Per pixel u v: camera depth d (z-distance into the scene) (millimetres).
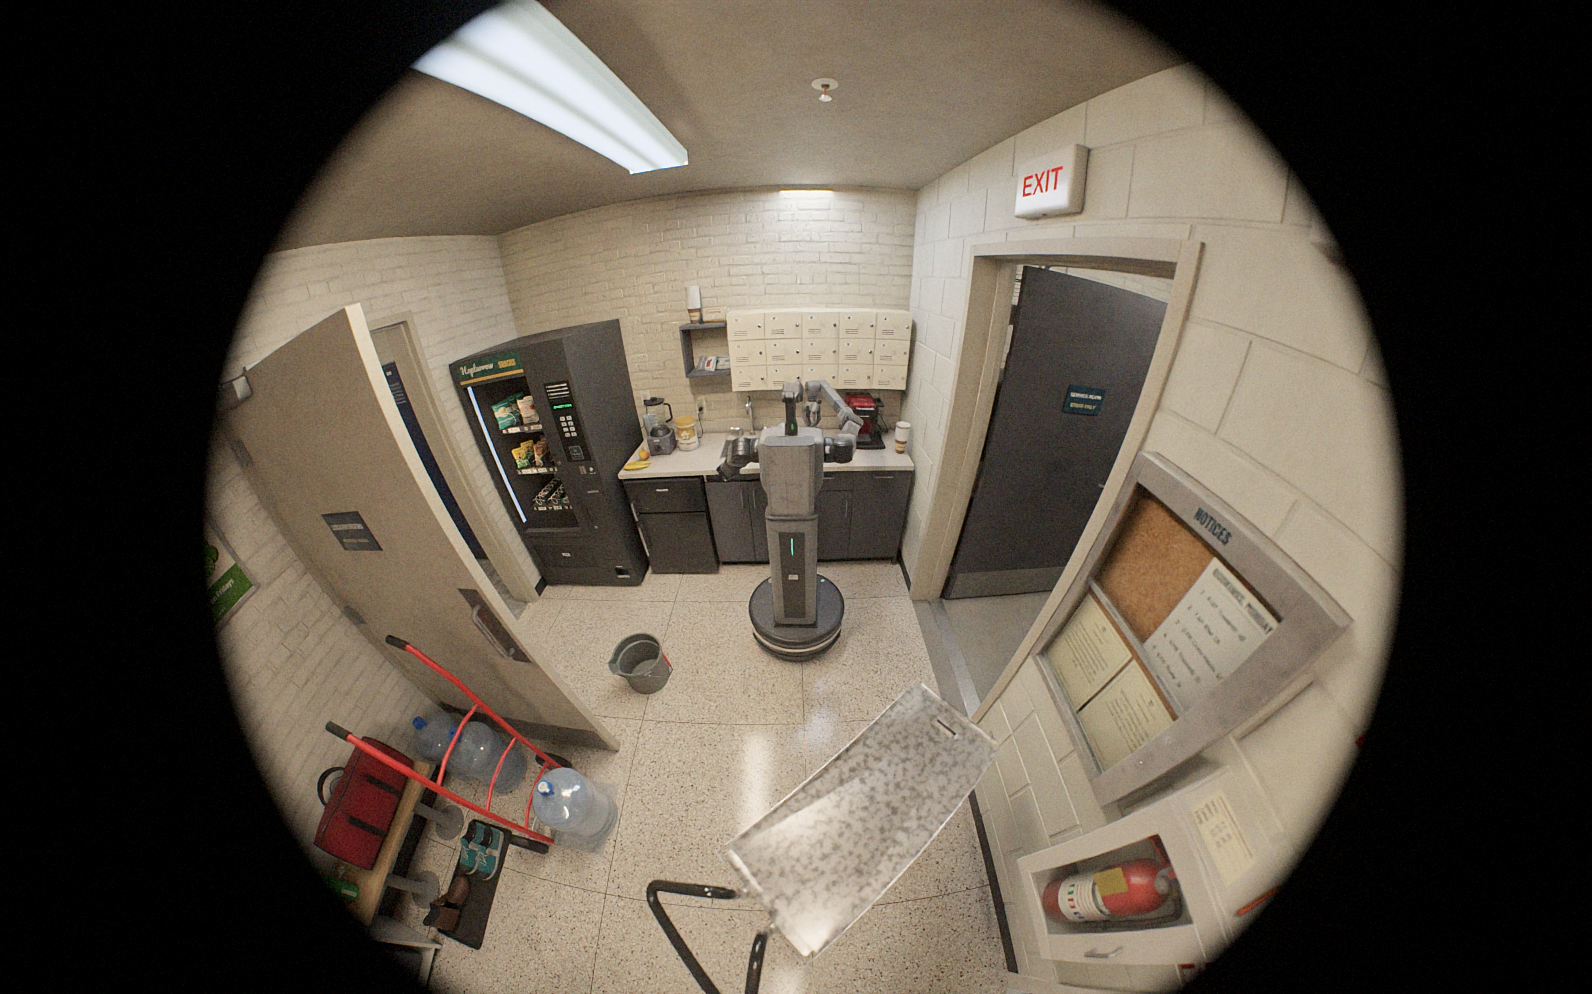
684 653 2233
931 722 1004
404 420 2051
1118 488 752
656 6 328
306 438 576
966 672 2081
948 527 2183
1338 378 235
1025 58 439
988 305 1451
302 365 467
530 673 1217
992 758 893
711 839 1370
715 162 1336
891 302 2275
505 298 2020
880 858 709
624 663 2008
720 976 893
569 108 538
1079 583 839
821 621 2129
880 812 804
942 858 1274
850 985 872
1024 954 789
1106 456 1887
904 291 2230
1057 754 929
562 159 964
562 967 813
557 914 993
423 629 1072
